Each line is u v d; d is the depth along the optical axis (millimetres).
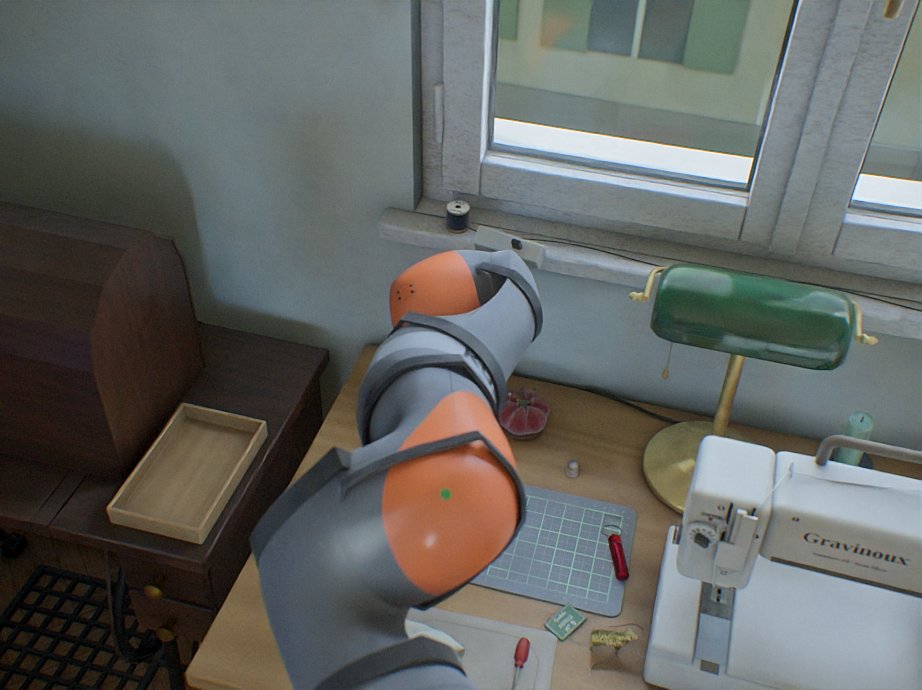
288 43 1373
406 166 1443
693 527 1096
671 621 1203
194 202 1596
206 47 1413
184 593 1408
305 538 838
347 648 784
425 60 1373
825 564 1093
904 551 1050
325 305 1657
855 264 1390
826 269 1404
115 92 1505
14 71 1533
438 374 961
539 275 1499
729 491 1079
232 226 1605
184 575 1379
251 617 1294
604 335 1536
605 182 1388
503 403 1067
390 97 1381
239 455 1455
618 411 1569
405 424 891
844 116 1243
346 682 758
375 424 980
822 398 1499
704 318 1249
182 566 1345
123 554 1386
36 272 1293
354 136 1436
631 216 1407
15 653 2095
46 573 2129
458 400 908
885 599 1235
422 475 816
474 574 839
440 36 1345
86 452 1405
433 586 830
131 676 1958
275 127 1464
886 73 1200
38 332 1289
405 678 758
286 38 1369
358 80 1378
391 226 1461
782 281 1278
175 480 1420
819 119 1242
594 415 1562
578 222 1466
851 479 1095
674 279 1272
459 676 781
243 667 1245
